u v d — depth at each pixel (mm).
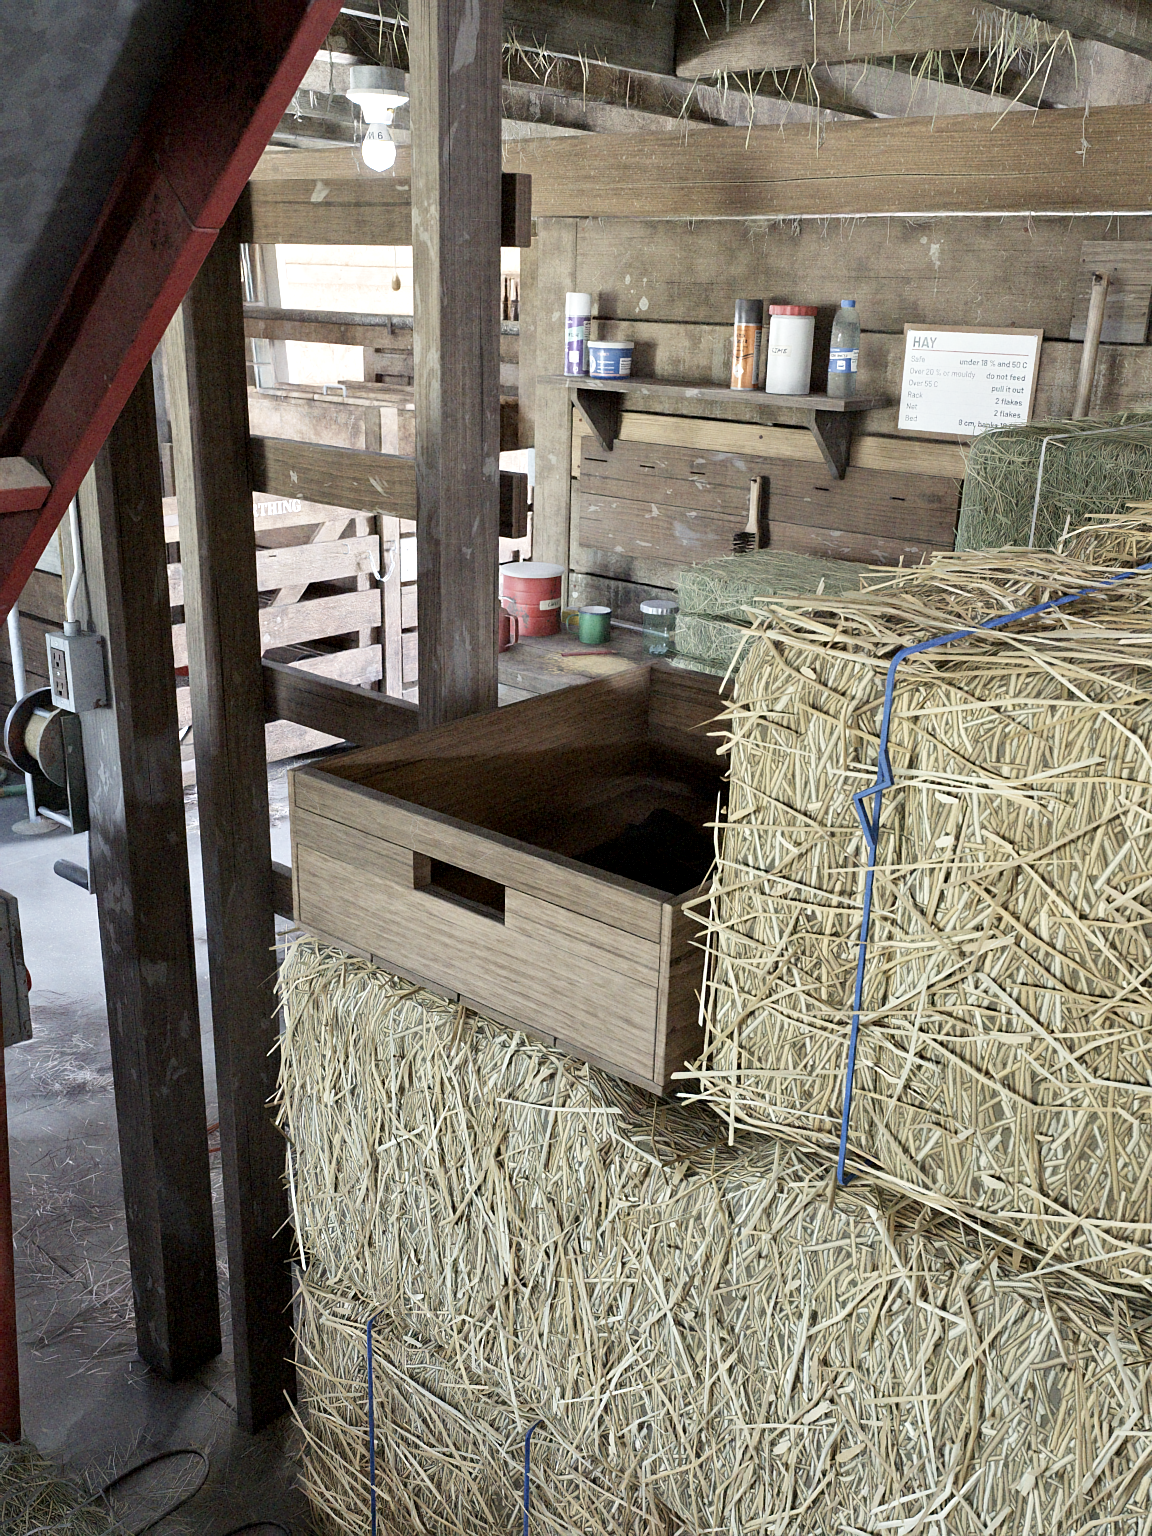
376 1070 1192
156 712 2013
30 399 1069
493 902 1293
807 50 2394
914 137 2990
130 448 1885
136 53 853
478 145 1403
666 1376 1043
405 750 1296
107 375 996
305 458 1740
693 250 3437
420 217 1401
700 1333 1010
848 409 3067
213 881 1939
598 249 3620
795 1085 915
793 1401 961
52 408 1052
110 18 821
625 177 3479
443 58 1345
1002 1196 831
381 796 1145
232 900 1955
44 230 943
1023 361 2973
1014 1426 847
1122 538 1219
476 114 1392
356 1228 1273
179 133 883
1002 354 2999
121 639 1942
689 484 3583
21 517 1120
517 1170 1092
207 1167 2292
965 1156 842
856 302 3192
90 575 1920
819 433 3169
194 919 4020
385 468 1651
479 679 1586
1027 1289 842
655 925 972
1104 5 2062
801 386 3201
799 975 892
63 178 911
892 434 3319
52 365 1039
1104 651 823
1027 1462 847
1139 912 735
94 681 1949
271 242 1688
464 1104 1124
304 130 3859
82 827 2080
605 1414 1095
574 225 3650
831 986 883
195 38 852
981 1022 812
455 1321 1193
